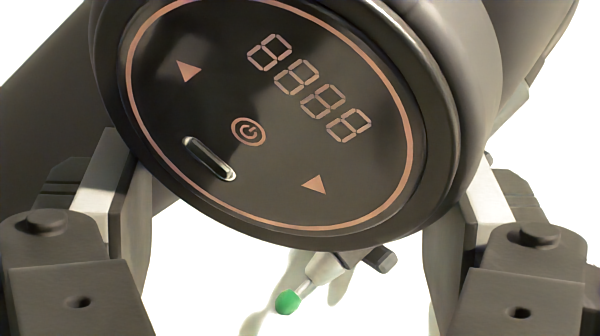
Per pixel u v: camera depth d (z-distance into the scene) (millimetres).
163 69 149
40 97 227
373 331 607
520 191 168
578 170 644
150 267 535
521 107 612
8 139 238
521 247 137
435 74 135
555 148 631
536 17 146
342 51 137
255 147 153
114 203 148
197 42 144
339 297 590
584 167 645
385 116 141
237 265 557
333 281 586
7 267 127
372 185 151
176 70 149
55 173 169
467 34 138
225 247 551
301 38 137
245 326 569
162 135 158
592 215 618
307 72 141
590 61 626
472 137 143
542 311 111
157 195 232
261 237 167
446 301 160
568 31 613
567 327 108
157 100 154
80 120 219
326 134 147
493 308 111
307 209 158
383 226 156
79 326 105
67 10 483
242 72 145
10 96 240
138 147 163
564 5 149
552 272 131
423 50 134
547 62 612
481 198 154
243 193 161
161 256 536
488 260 133
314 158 151
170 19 143
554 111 623
